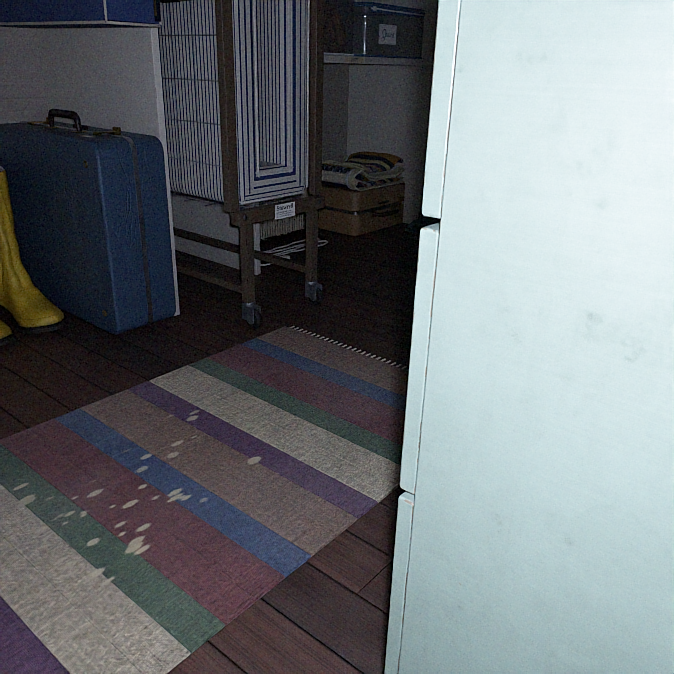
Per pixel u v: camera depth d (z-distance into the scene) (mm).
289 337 1500
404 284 1906
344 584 801
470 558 448
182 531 874
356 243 2328
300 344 1465
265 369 1341
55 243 1532
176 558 826
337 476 1000
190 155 1506
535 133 331
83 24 1288
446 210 379
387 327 1590
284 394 1242
